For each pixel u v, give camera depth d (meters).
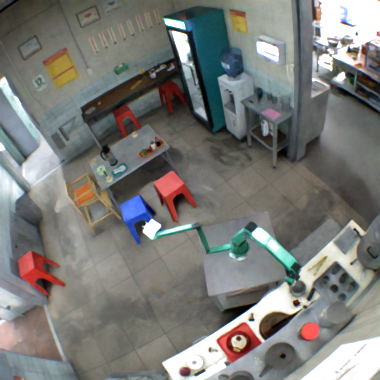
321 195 2.958
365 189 2.850
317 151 3.369
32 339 2.455
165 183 2.954
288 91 2.685
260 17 2.240
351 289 1.441
